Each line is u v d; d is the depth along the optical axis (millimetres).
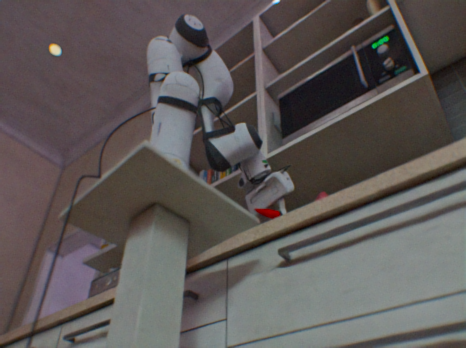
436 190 745
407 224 750
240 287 946
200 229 900
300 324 796
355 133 1316
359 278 761
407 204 727
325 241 851
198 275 1065
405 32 1264
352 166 1448
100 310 1297
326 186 1542
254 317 878
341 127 1295
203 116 1209
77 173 3751
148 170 736
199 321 982
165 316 717
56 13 2856
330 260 821
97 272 2589
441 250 688
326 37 1785
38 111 3585
